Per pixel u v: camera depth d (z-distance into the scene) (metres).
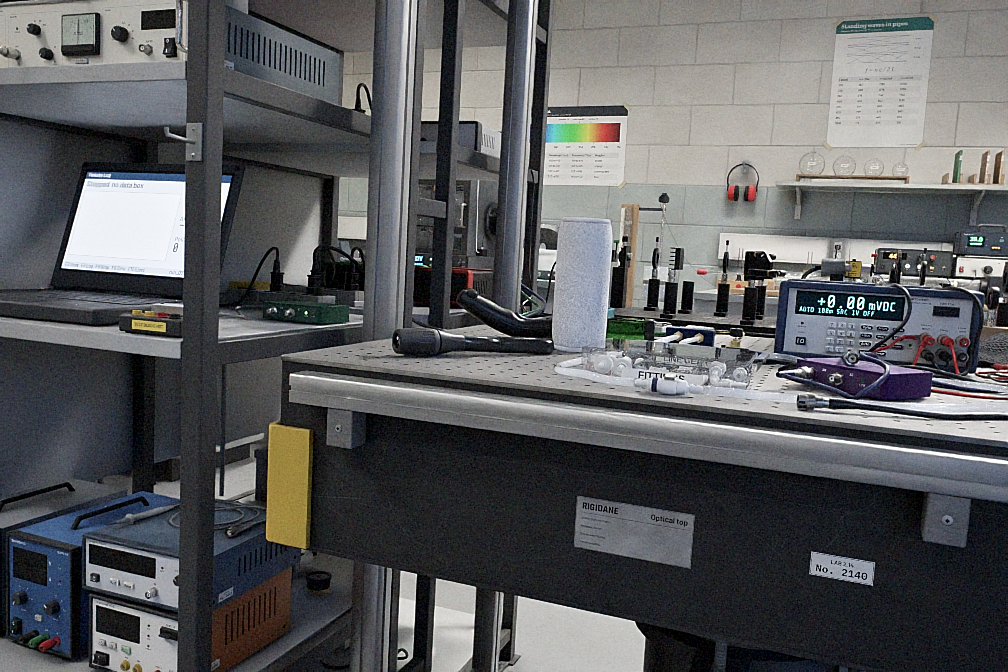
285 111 1.089
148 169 1.387
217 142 0.964
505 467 0.820
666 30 4.331
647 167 4.422
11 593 1.212
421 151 1.553
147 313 1.024
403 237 1.244
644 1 4.362
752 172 4.228
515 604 2.106
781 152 4.169
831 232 4.112
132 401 1.667
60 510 1.314
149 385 1.664
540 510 0.809
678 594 0.765
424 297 1.810
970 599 0.676
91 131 1.487
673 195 4.383
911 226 3.979
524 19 1.633
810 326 1.136
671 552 0.764
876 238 4.039
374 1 1.713
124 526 1.179
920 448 0.669
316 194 2.181
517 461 0.814
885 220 4.019
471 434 0.831
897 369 0.860
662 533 0.766
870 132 4.012
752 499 0.734
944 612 0.684
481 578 0.839
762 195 4.218
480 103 4.744
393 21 1.187
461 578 0.847
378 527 0.879
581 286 1.081
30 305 1.107
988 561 0.669
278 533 0.916
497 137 1.863
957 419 0.740
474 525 0.837
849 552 0.707
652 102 4.386
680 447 0.720
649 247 4.450
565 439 0.759
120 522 1.172
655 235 4.434
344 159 1.749
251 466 3.792
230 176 1.329
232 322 1.230
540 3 1.950
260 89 1.032
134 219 1.370
